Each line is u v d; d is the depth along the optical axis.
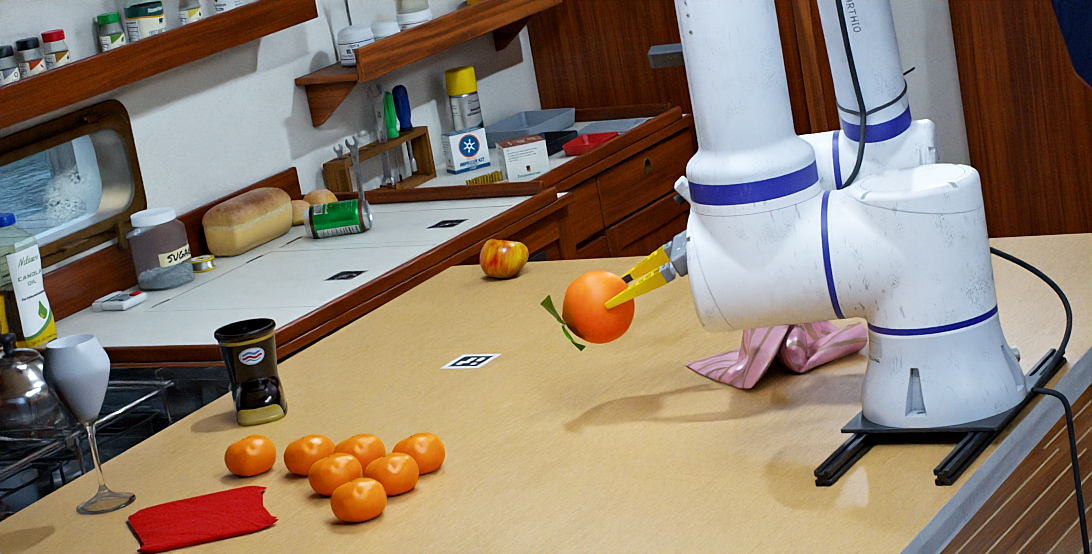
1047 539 5.418
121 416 4.273
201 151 5.186
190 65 5.166
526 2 5.928
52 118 4.816
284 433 3.731
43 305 4.536
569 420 3.551
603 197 5.652
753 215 3.166
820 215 3.181
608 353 3.854
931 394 3.161
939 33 6.609
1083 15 6.697
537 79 6.289
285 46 5.435
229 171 5.261
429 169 5.759
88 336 3.506
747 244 3.178
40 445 4.172
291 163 5.440
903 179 3.195
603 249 5.645
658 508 3.128
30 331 4.507
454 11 5.683
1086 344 3.484
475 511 3.236
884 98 3.273
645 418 3.500
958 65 6.697
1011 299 3.765
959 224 3.136
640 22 6.111
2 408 4.154
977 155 6.741
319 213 5.097
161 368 4.224
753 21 3.134
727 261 3.194
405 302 4.393
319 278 4.773
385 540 3.186
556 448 3.436
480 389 3.781
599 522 3.115
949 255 3.137
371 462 3.364
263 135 5.361
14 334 4.212
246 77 5.319
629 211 5.749
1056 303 3.704
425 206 5.258
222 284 4.865
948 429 3.155
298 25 5.476
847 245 3.157
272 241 5.177
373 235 5.066
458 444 3.530
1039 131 6.642
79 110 4.874
